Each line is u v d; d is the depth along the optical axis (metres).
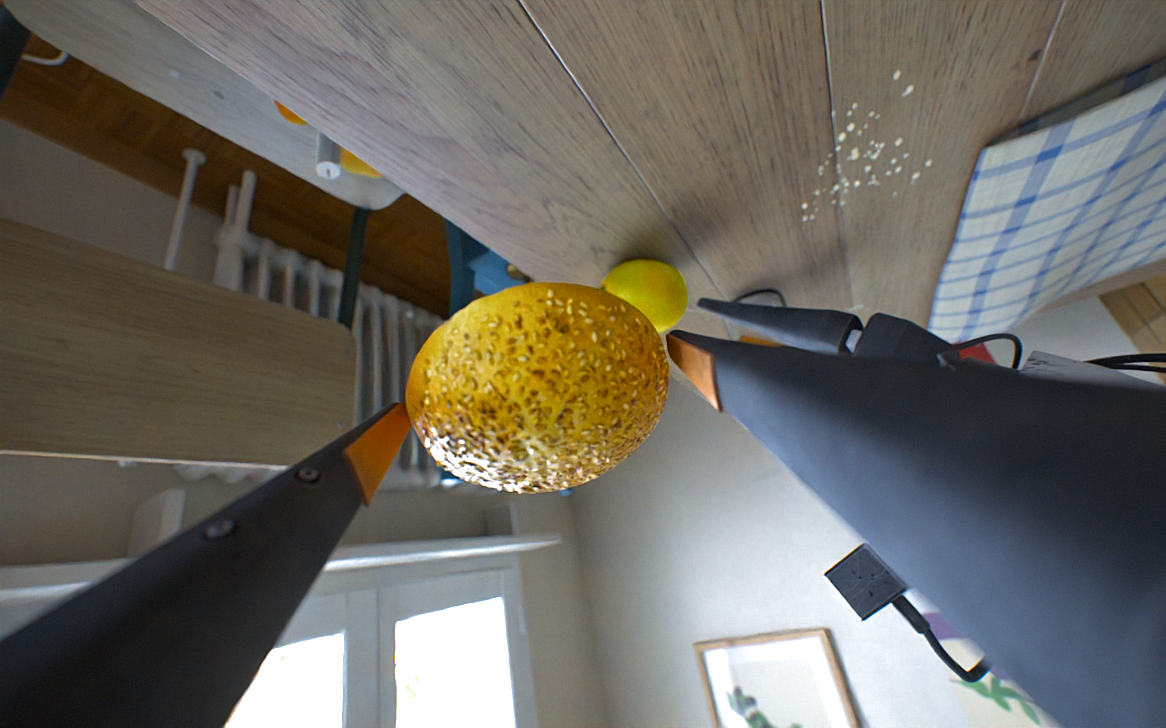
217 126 0.567
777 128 0.349
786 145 0.366
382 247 1.443
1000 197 0.459
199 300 0.517
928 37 0.305
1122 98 0.363
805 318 0.284
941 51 0.316
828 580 0.247
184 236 1.061
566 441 0.108
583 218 0.396
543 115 0.302
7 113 0.861
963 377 0.053
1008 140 0.407
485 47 0.258
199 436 0.492
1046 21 0.311
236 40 0.232
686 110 0.319
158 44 0.481
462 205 0.357
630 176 0.364
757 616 1.576
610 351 0.104
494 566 1.512
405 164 0.315
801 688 1.457
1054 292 0.700
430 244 1.472
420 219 1.369
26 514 0.715
